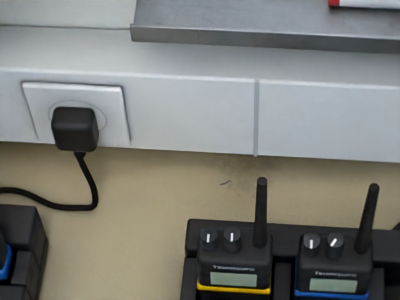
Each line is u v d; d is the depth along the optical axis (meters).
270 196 0.945
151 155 0.975
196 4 0.746
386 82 0.795
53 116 0.834
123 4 0.813
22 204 0.950
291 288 0.873
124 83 0.819
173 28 0.719
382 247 0.839
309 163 0.963
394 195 0.940
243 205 0.941
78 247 0.923
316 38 0.714
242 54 0.816
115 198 0.950
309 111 0.829
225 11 0.741
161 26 0.720
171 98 0.831
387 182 0.948
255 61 0.812
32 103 0.844
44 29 0.839
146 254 0.916
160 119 0.858
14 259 0.875
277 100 0.820
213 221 0.859
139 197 0.950
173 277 0.903
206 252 0.774
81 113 0.833
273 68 0.807
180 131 0.871
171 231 0.928
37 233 0.874
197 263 0.777
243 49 0.819
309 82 0.799
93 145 0.849
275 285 0.837
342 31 0.727
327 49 0.723
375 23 0.730
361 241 0.752
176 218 0.936
